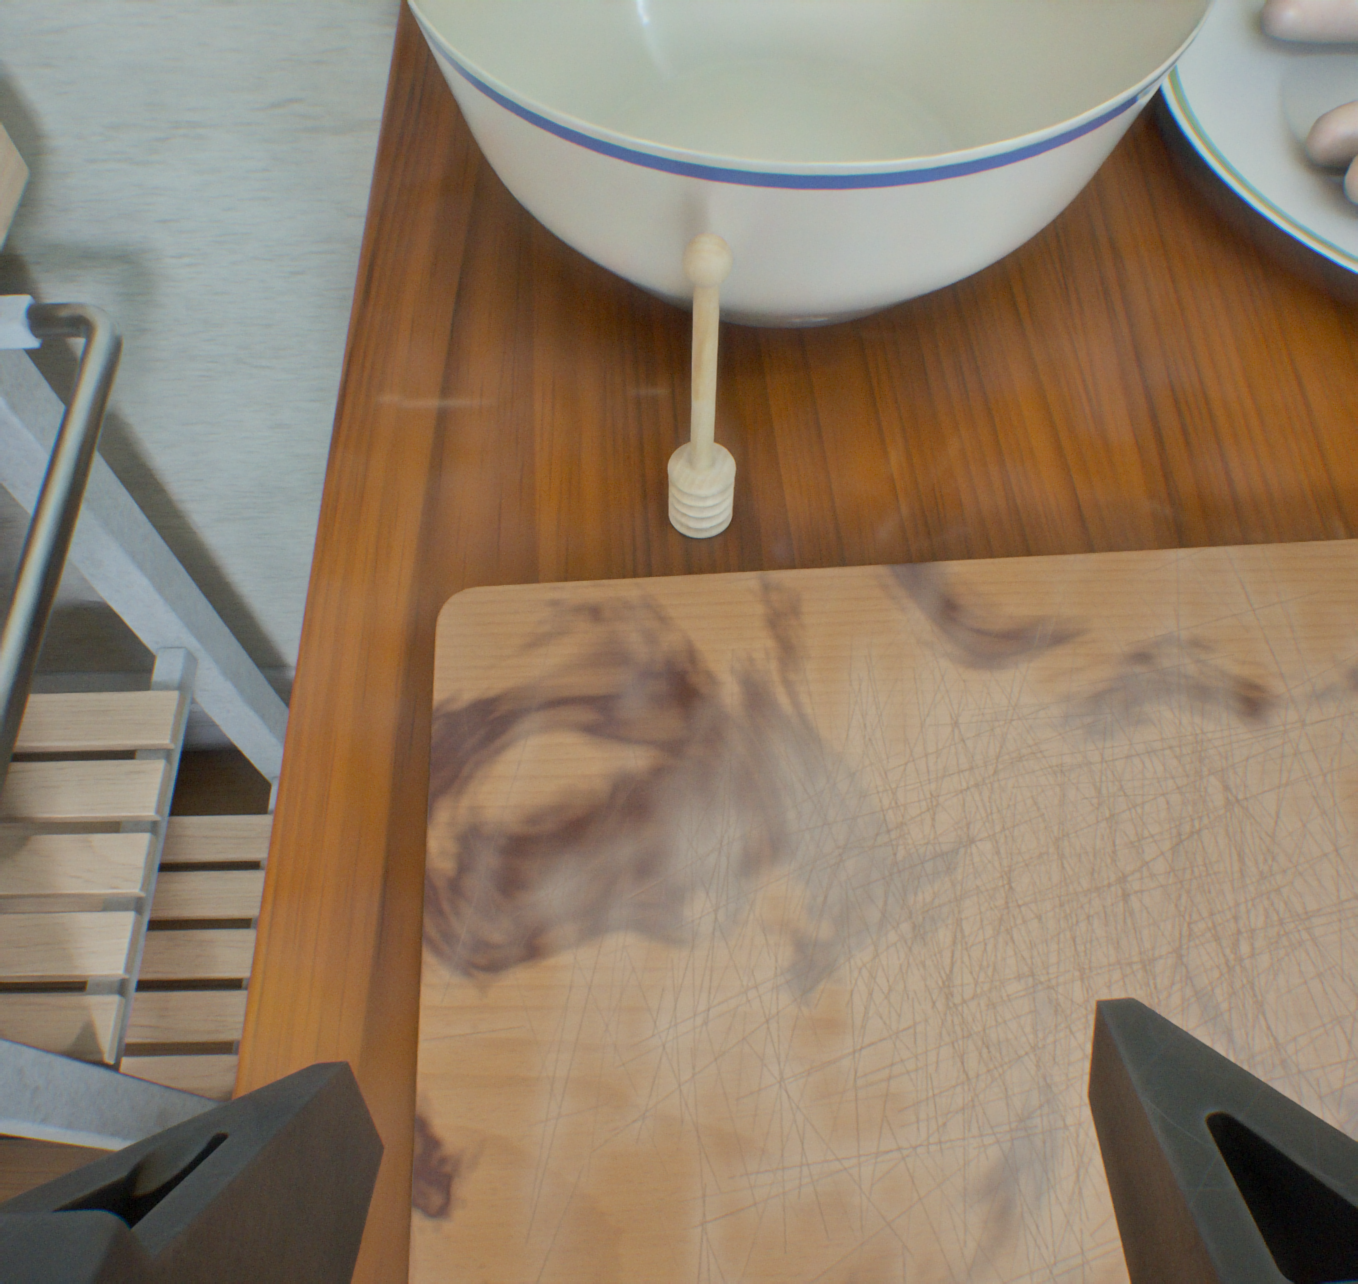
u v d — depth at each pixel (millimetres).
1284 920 270
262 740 1040
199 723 1249
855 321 389
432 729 298
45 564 481
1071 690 300
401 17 478
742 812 285
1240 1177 106
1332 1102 250
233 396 800
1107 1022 116
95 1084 694
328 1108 119
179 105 593
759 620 312
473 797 288
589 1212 242
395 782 309
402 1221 257
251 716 993
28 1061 622
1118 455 360
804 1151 247
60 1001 730
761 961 267
